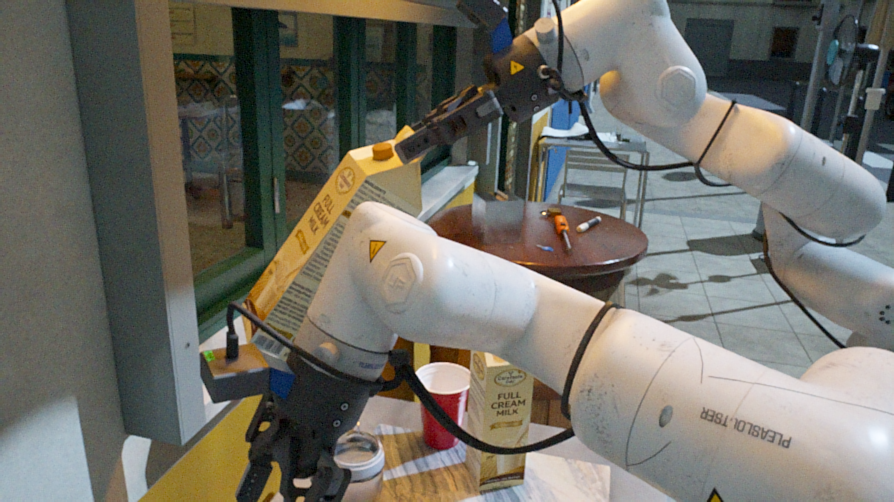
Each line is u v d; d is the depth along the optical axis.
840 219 0.679
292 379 0.495
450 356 1.712
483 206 1.593
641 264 4.334
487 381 0.892
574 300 0.476
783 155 0.649
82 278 0.683
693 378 0.319
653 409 0.320
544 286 0.495
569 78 0.615
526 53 0.607
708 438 0.302
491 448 0.478
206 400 0.854
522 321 0.480
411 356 2.031
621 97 0.654
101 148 0.659
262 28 1.116
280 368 0.489
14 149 0.585
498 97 0.608
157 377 0.733
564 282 1.560
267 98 1.160
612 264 1.525
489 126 2.446
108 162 0.661
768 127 0.669
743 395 0.305
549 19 0.597
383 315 0.440
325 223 0.627
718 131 0.703
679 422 0.312
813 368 0.356
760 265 4.406
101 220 0.686
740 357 0.336
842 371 0.330
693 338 0.348
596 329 0.438
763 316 3.571
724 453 0.296
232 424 1.017
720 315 3.563
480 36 2.384
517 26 3.490
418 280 0.414
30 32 0.587
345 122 1.552
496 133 2.663
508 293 0.463
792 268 0.795
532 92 0.612
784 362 3.056
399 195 0.629
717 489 0.299
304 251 0.634
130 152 0.651
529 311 0.485
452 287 0.413
